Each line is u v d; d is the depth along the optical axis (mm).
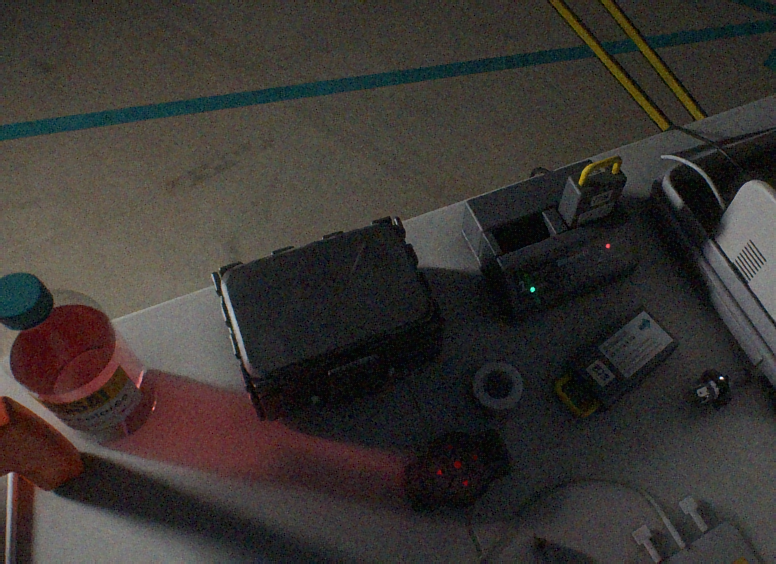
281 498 737
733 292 863
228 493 735
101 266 1665
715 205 948
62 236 1694
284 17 2131
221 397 785
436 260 898
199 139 1875
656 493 777
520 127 2001
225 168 1837
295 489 743
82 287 1634
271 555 709
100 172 1795
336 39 2105
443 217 932
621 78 2131
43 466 676
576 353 852
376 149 1914
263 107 1950
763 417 833
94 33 2027
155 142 1857
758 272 822
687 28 2276
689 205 944
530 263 825
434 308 752
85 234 1703
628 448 799
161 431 760
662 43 2229
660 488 780
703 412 829
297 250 766
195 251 1708
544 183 881
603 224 858
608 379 806
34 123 1850
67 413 666
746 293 841
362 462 764
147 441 754
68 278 1642
